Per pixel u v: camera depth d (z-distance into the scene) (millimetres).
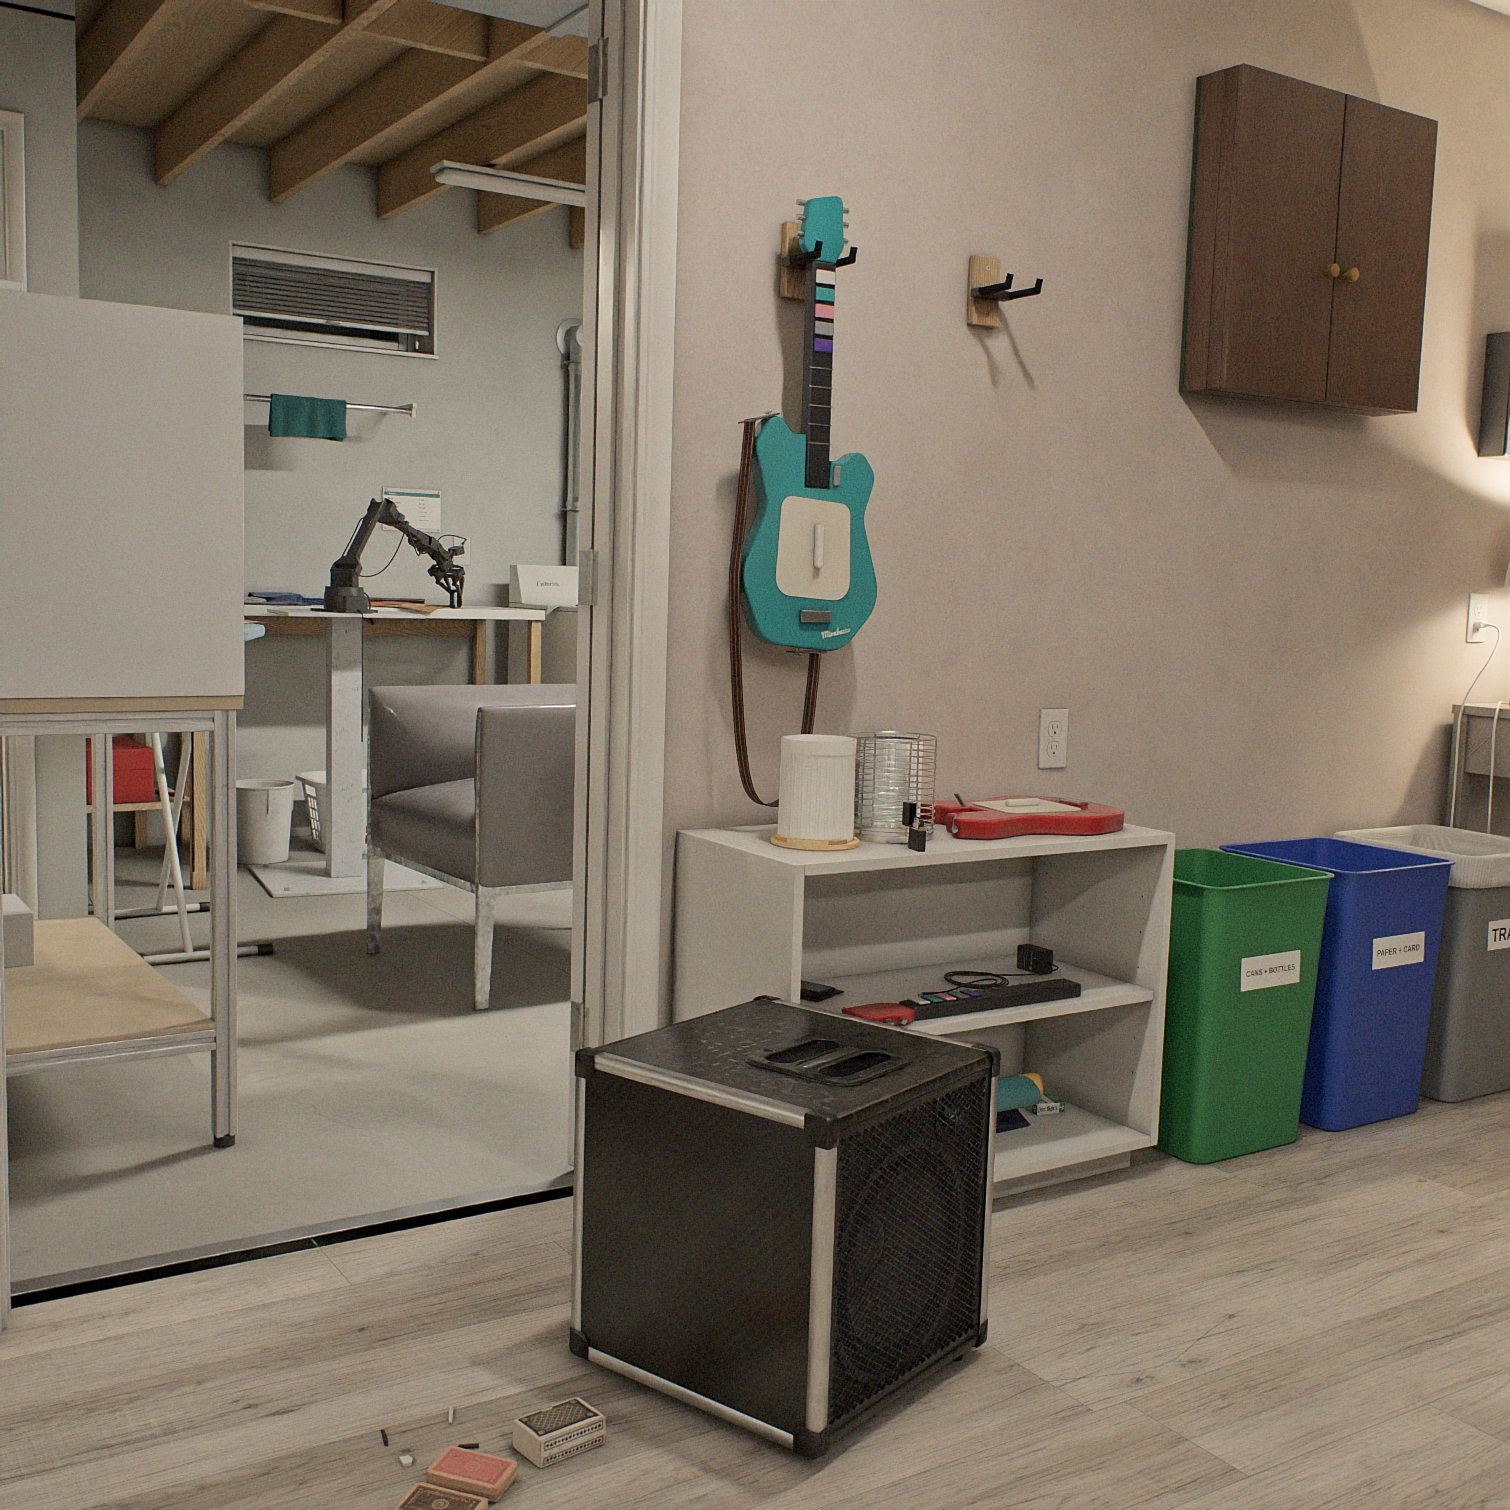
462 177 5225
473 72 4329
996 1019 2637
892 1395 2002
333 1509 1779
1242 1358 2198
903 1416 2016
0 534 2551
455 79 4433
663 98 2491
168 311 2655
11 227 3920
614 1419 1987
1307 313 3194
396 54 4767
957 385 2883
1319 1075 3143
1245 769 3411
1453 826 3755
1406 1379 2153
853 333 2749
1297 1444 1979
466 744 4324
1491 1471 1931
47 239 3980
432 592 6419
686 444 2596
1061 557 3063
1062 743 3108
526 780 3818
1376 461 3537
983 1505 1826
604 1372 2104
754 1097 1909
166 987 3065
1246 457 3311
